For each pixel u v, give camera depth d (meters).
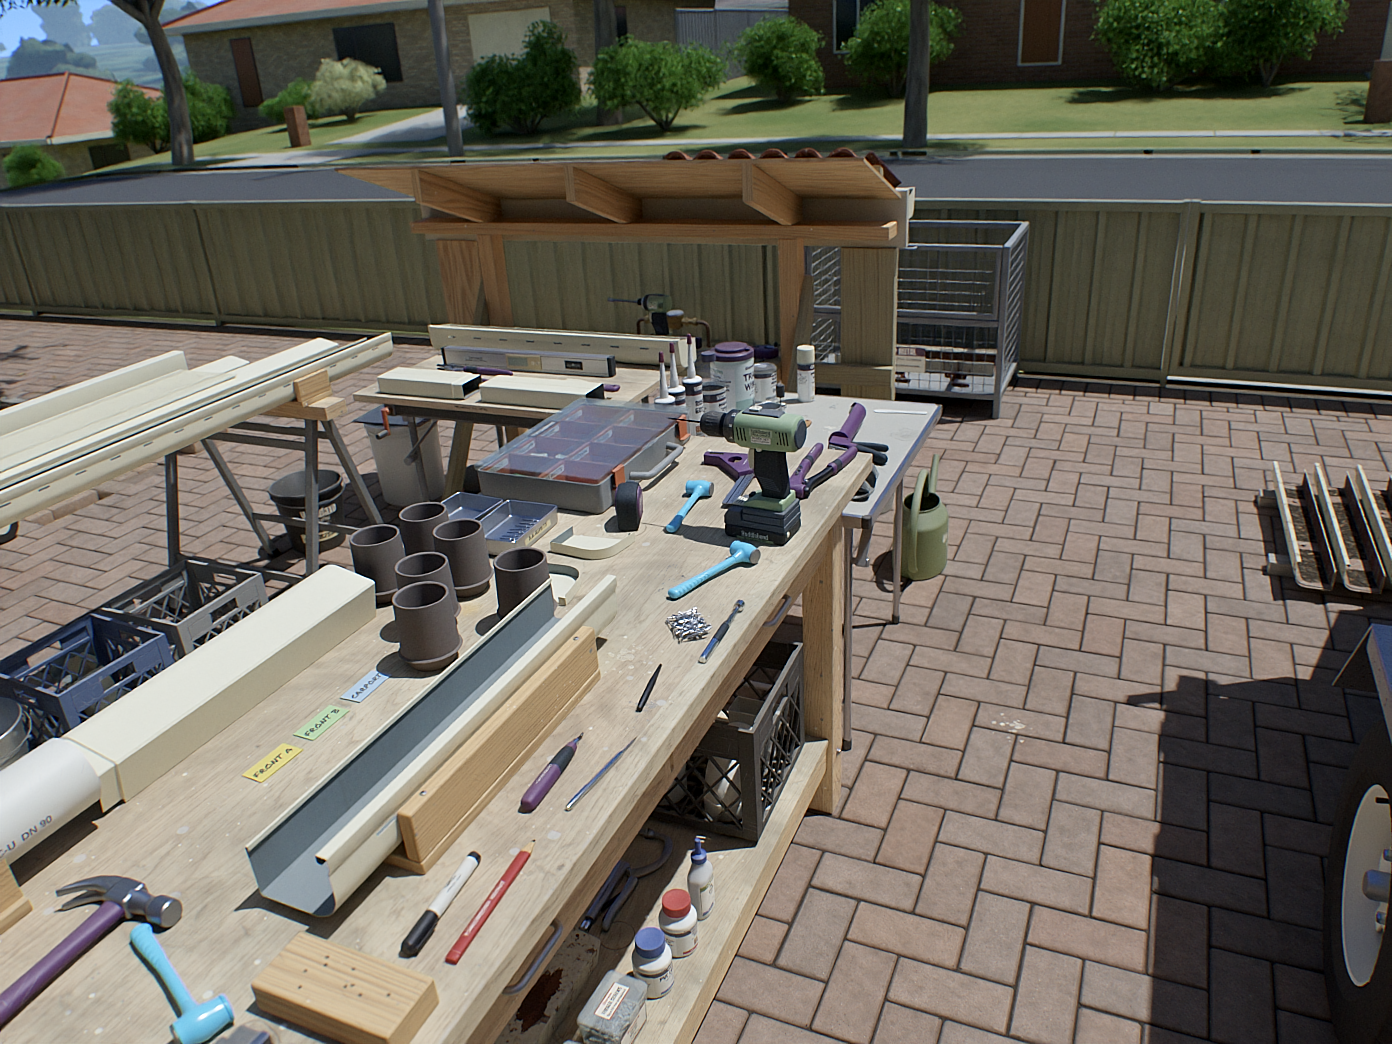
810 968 2.011
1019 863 2.230
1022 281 5.046
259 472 4.701
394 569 1.624
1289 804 2.338
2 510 2.281
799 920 2.125
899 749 2.615
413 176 3.524
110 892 1.050
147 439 2.605
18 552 4.056
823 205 3.464
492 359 3.118
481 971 0.970
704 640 1.489
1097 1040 1.824
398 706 1.381
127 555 3.960
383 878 1.089
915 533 3.269
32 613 3.566
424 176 3.540
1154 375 5.030
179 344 7.092
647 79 19.916
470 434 4.069
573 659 1.337
